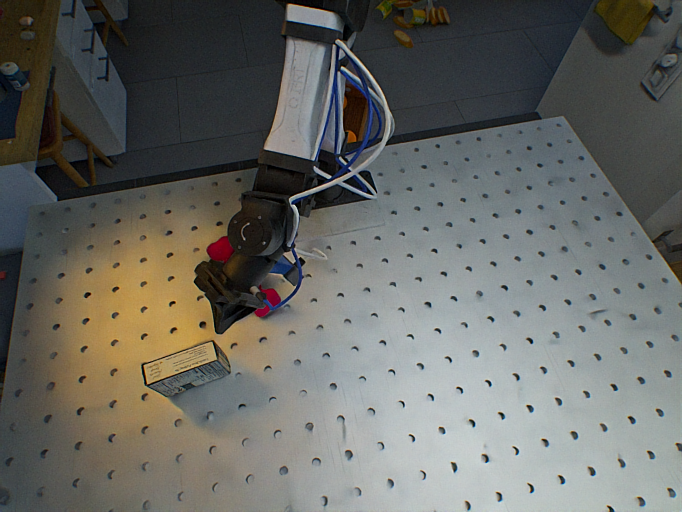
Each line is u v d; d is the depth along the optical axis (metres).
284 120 0.541
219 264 0.602
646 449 0.652
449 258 0.816
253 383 0.698
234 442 0.654
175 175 0.918
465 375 0.706
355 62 0.485
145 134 2.057
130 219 0.857
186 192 0.891
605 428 0.671
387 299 0.773
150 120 2.104
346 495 0.620
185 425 0.666
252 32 2.457
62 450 0.648
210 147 2.017
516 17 2.541
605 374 0.708
